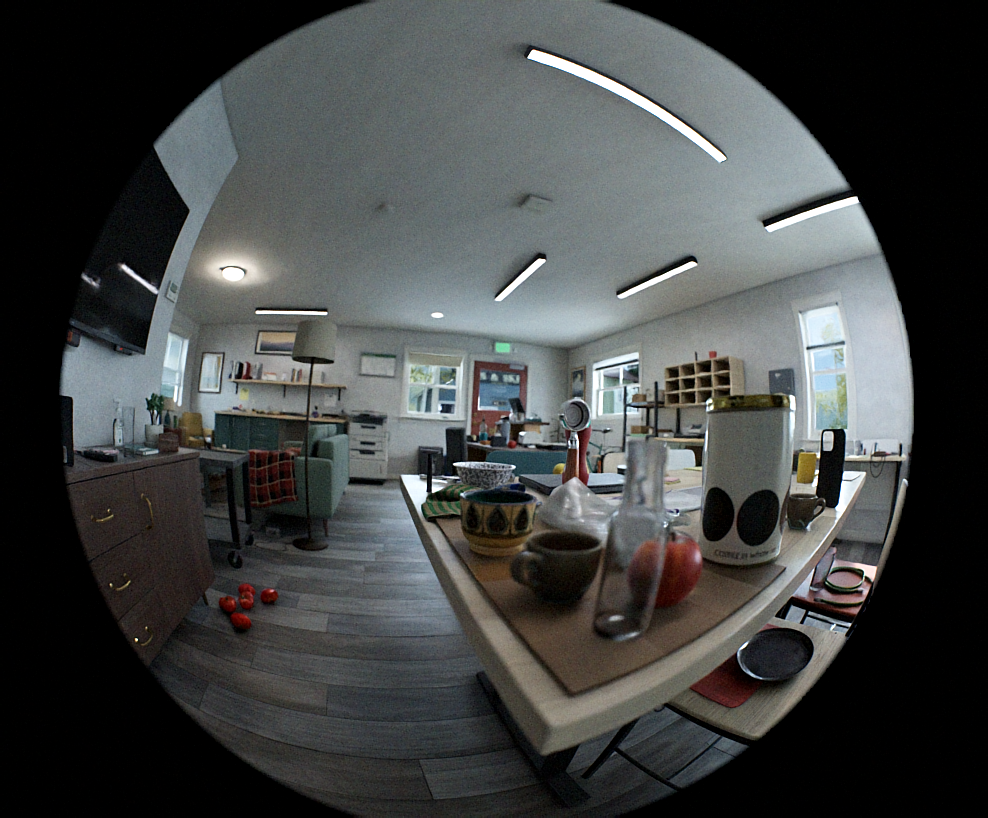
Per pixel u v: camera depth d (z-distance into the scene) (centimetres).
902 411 71.9
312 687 69.2
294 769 26.0
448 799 30.8
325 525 231.8
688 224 193.8
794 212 115.4
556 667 16.1
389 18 43.9
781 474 25.3
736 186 128.7
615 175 162.0
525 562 24.3
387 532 266.3
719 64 37.5
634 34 44.3
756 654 33.0
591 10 35.5
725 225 176.9
